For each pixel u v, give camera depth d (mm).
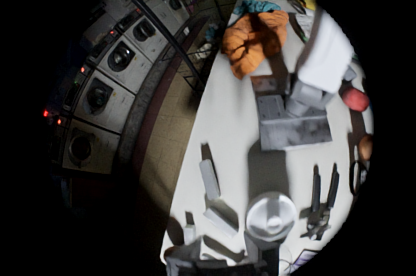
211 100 355
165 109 1642
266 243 75
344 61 52
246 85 328
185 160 324
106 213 1558
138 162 1544
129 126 1548
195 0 2887
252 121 290
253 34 330
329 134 186
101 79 1085
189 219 262
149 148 1534
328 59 66
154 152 1477
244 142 281
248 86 324
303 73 107
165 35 536
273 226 132
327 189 158
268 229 132
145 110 1788
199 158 311
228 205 244
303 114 215
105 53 999
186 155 328
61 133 671
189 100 1523
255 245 78
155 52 1795
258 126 280
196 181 293
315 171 188
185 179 306
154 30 1541
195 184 291
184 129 1407
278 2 446
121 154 1450
